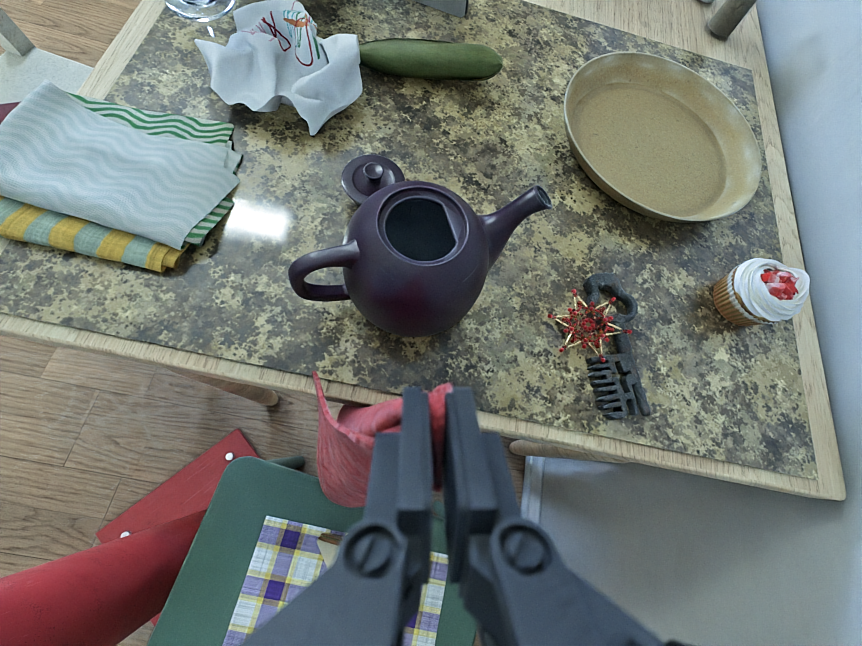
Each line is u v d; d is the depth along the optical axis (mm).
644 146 429
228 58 344
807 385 371
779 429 347
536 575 62
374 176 324
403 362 313
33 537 832
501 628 67
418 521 69
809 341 388
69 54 1244
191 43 385
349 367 305
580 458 690
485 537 71
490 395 315
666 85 462
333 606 55
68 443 898
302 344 305
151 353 288
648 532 579
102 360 966
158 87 362
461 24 457
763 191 445
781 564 391
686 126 451
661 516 561
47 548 829
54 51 1238
